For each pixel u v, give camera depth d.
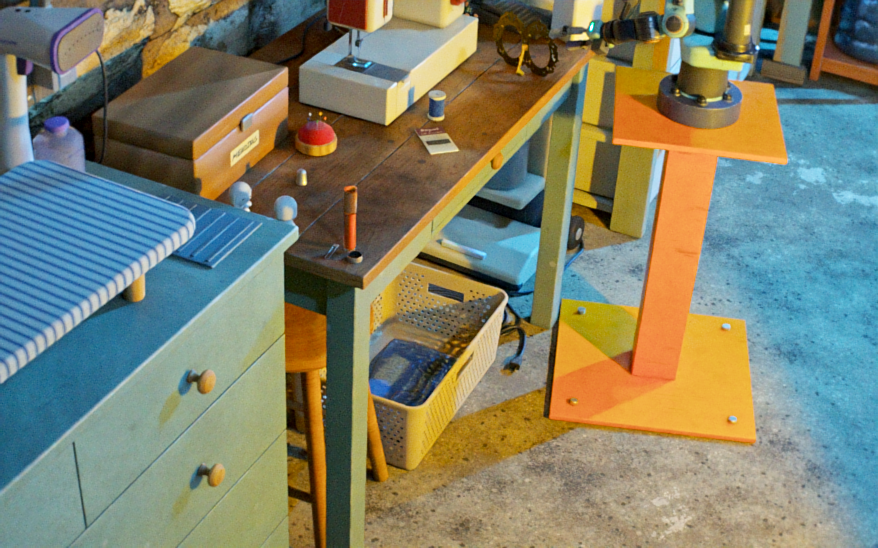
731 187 3.788
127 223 1.694
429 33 2.527
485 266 3.280
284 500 2.164
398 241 2.049
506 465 2.754
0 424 1.504
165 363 1.694
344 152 2.273
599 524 2.621
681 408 2.919
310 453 2.380
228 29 2.595
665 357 2.971
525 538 2.578
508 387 2.970
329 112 2.394
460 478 2.713
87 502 1.609
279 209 1.996
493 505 2.652
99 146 2.088
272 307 1.929
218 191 2.125
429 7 2.533
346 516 2.299
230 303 1.809
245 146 2.171
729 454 2.818
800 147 4.026
